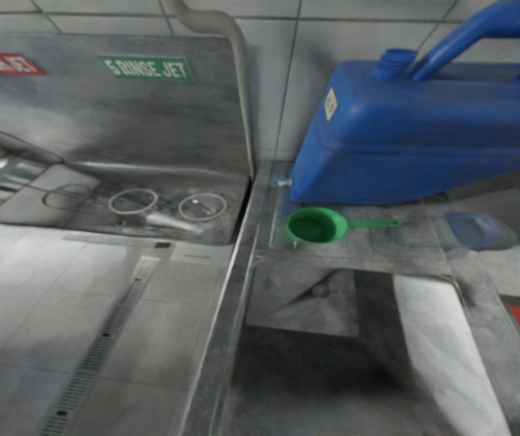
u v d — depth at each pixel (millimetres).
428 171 240
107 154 596
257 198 448
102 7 208
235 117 363
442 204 437
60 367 831
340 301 606
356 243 384
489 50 217
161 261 1118
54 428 724
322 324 569
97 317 946
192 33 227
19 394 780
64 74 296
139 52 249
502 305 253
